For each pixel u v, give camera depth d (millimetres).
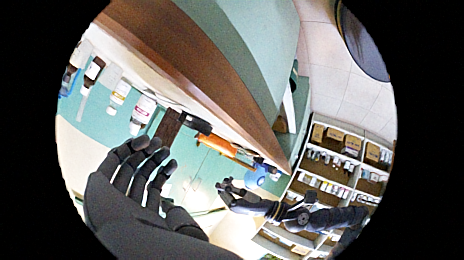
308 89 798
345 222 88
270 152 200
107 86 297
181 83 61
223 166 1028
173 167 116
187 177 756
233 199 216
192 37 52
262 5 121
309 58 648
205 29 82
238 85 91
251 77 151
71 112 137
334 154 896
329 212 138
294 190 1192
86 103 218
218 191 252
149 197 82
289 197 1129
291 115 551
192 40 53
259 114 129
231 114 95
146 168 100
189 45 53
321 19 275
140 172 93
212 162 906
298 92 844
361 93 448
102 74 253
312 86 898
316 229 126
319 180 995
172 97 124
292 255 568
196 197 878
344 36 174
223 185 229
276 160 259
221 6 79
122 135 417
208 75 69
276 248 769
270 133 172
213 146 386
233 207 211
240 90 95
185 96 87
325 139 1174
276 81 215
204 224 1182
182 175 720
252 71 149
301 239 692
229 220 1459
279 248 766
